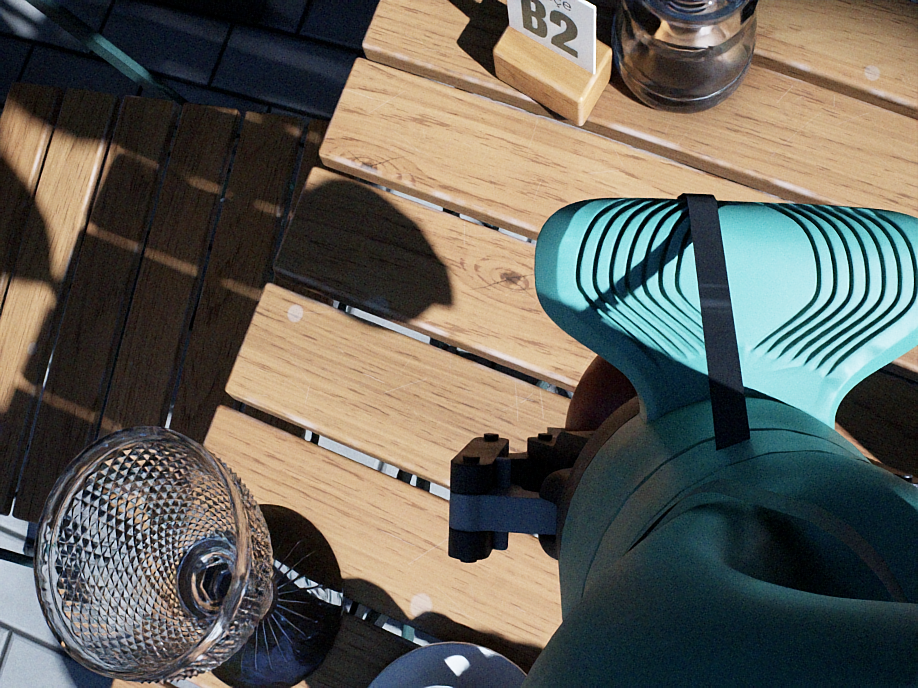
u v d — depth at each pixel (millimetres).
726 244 220
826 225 219
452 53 623
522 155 601
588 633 81
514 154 602
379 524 558
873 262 217
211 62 1488
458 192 600
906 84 583
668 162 589
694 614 77
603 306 224
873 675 66
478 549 300
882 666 67
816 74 594
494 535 312
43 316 908
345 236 602
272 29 1490
